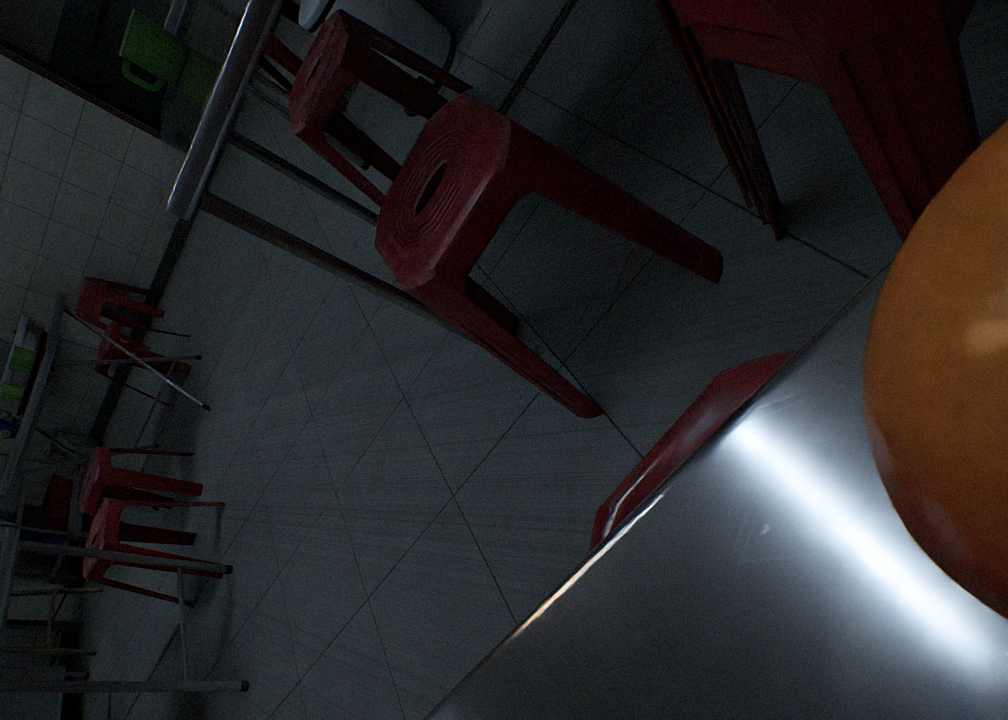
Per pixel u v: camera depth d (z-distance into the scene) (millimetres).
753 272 942
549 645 165
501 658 177
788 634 120
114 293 4718
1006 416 54
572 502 1112
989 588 64
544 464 1189
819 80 485
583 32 1416
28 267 4387
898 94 477
